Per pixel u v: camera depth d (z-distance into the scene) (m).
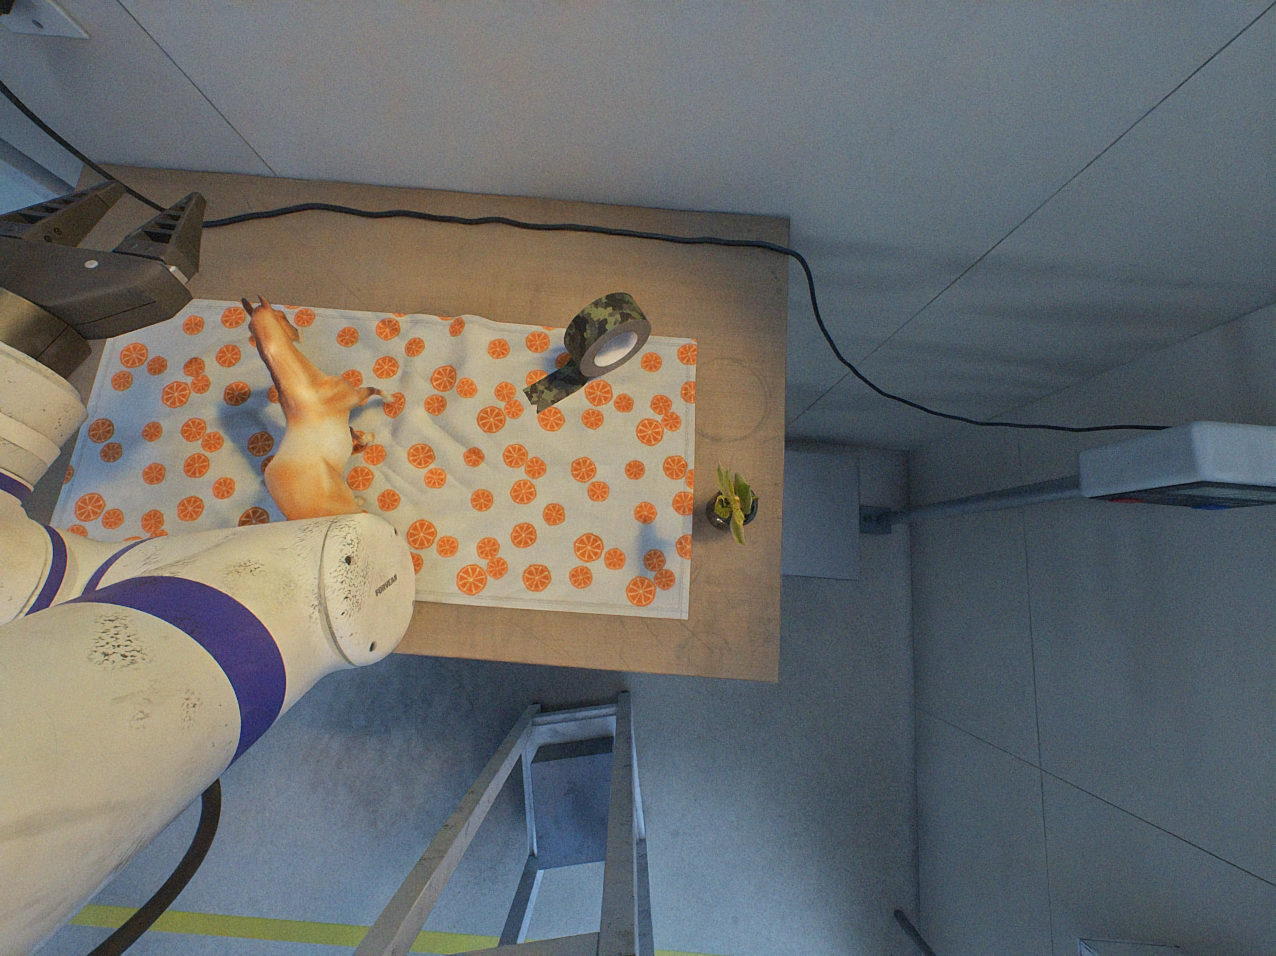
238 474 0.473
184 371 0.492
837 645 1.321
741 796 1.249
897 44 0.357
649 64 0.385
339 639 0.247
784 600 1.340
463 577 0.458
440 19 0.365
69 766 0.130
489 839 1.223
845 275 0.631
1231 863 0.617
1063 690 0.866
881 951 1.191
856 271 0.622
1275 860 0.575
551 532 0.468
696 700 1.290
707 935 1.192
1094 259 0.565
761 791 1.252
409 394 0.483
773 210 0.529
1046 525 0.929
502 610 0.455
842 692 1.299
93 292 0.238
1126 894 0.735
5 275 0.238
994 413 1.074
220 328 0.501
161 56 0.411
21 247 0.248
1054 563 0.905
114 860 0.141
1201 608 0.669
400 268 0.517
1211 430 0.508
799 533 1.290
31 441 0.224
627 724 1.014
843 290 0.664
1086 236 0.530
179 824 1.219
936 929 1.143
